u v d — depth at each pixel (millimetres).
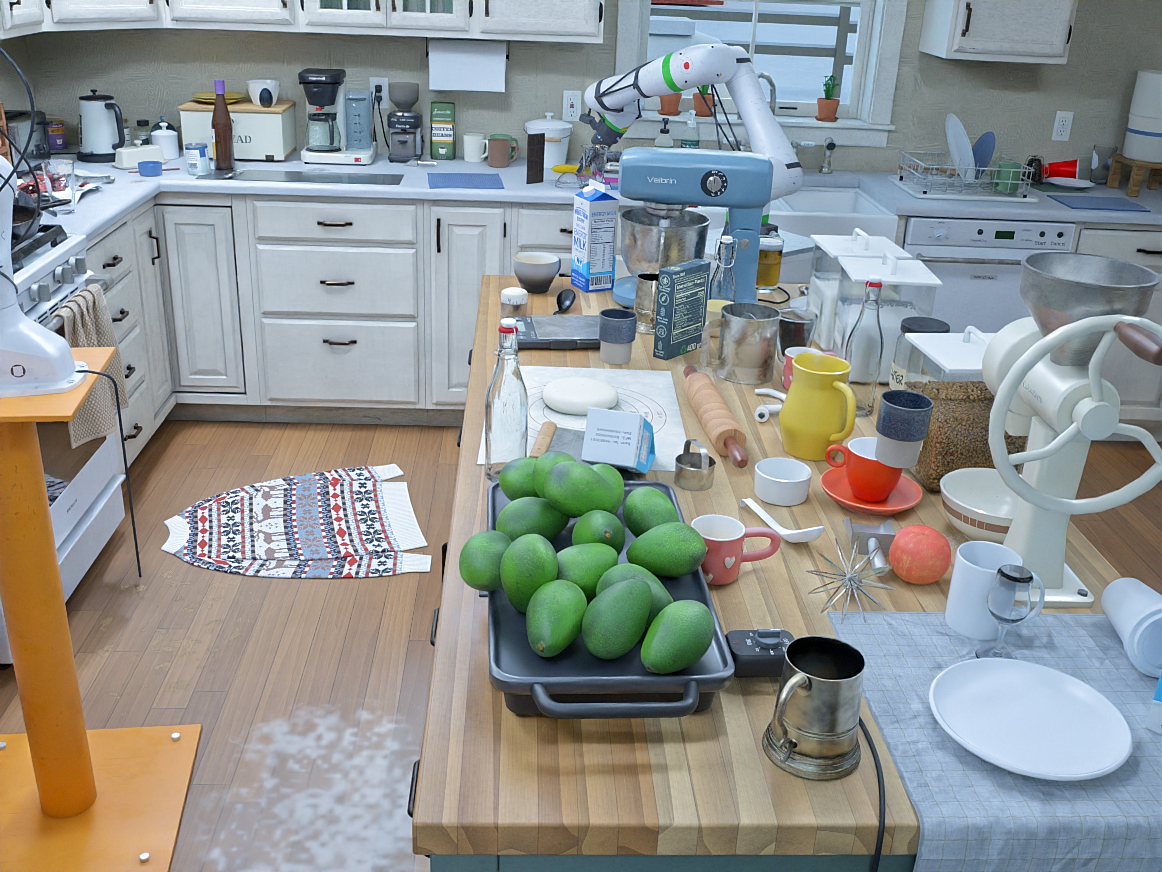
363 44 4254
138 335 3670
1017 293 4087
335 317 4042
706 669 1282
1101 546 3637
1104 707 1307
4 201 1902
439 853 1136
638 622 1265
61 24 3656
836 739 1192
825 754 1197
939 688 1329
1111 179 4403
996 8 3992
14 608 2123
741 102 3681
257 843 2304
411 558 3371
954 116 4100
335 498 3707
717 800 1168
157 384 3941
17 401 1912
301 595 3173
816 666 1256
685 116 4395
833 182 4374
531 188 3917
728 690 1343
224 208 3882
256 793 2438
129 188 3665
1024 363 1376
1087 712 1309
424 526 3573
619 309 2383
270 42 4237
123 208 3455
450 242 3945
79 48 4215
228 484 3783
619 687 1246
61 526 2948
